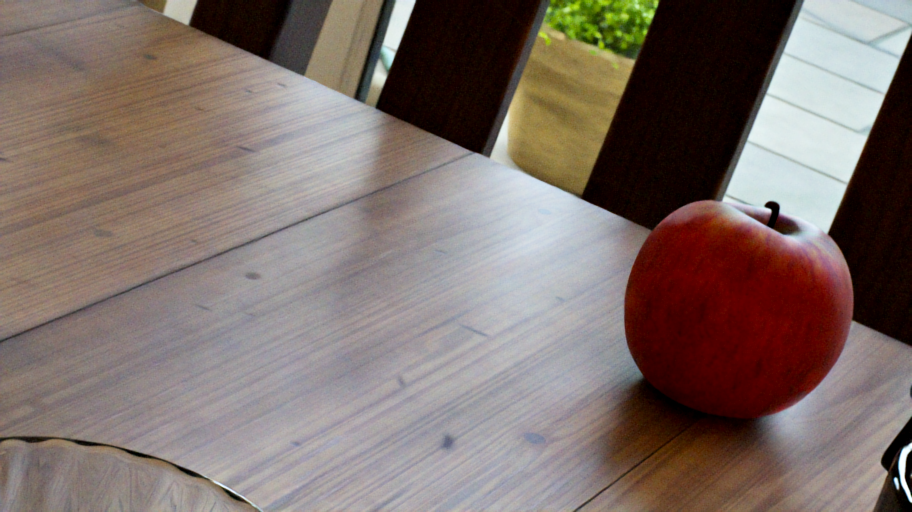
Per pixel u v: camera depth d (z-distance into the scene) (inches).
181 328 29.70
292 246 33.01
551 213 37.10
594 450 29.99
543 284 34.41
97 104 35.67
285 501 26.55
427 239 34.66
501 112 43.08
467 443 29.14
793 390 31.54
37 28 37.91
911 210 40.23
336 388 29.45
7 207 31.43
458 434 29.29
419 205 35.78
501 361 31.59
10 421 26.37
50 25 38.20
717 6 41.35
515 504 28.07
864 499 31.01
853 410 33.55
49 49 37.17
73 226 31.50
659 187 41.86
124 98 36.22
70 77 36.35
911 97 40.16
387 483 27.62
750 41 41.16
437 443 28.90
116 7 39.87
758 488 30.38
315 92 38.95
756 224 31.24
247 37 44.04
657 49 41.78
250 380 28.97
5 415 26.46
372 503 27.09
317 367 29.82
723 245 30.98
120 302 29.86
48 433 26.38
